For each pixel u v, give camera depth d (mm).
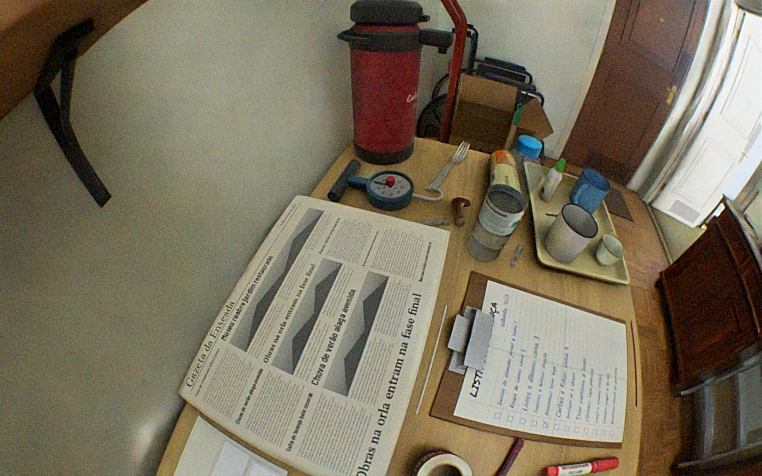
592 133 1670
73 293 130
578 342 324
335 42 479
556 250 413
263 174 411
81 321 138
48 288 101
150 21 134
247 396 251
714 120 842
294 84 409
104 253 167
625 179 1793
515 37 1413
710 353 541
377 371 282
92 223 149
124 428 171
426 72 1603
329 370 280
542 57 1439
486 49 1563
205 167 286
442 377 309
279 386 263
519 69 1455
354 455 219
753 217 471
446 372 312
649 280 1204
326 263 374
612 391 265
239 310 321
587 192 467
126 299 199
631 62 1112
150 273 232
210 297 346
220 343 289
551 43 1332
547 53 1400
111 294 178
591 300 374
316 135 543
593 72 1325
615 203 1665
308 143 522
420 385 306
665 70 973
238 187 360
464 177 568
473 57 1168
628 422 230
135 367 208
